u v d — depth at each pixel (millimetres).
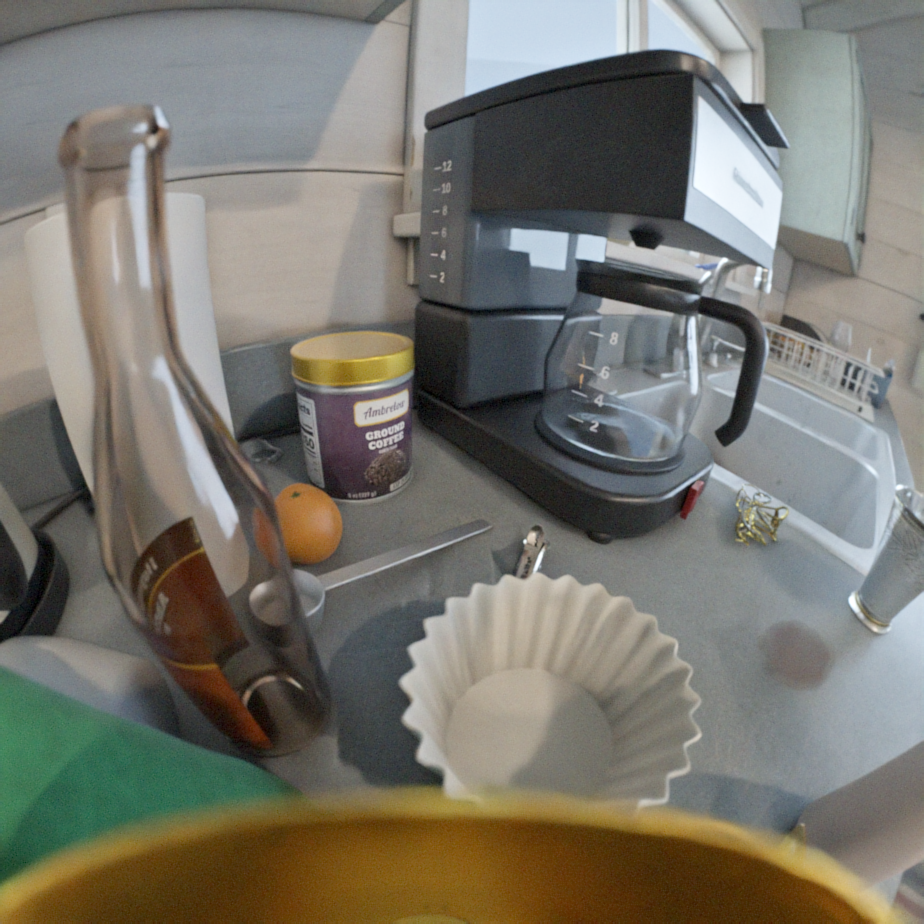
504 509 321
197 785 71
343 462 296
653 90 130
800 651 194
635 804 95
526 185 224
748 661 194
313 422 285
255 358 372
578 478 284
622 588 251
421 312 375
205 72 204
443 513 313
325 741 160
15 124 121
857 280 1074
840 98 452
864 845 61
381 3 209
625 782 127
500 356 365
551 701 182
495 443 341
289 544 231
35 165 159
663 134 140
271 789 102
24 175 156
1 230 167
